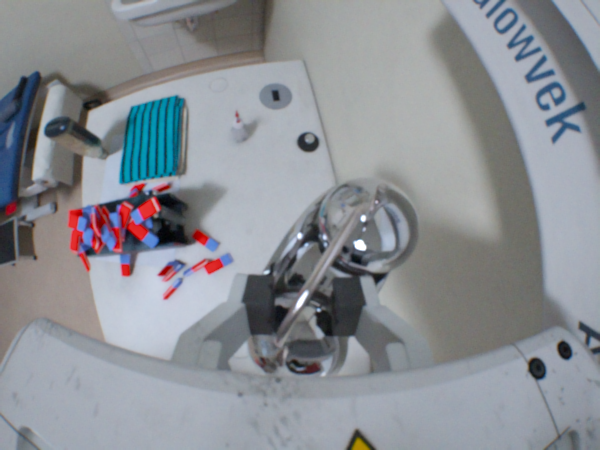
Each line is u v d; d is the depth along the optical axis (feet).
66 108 2.541
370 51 0.934
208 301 1.584
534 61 0.190
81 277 3.519
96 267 1.473
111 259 1.500
